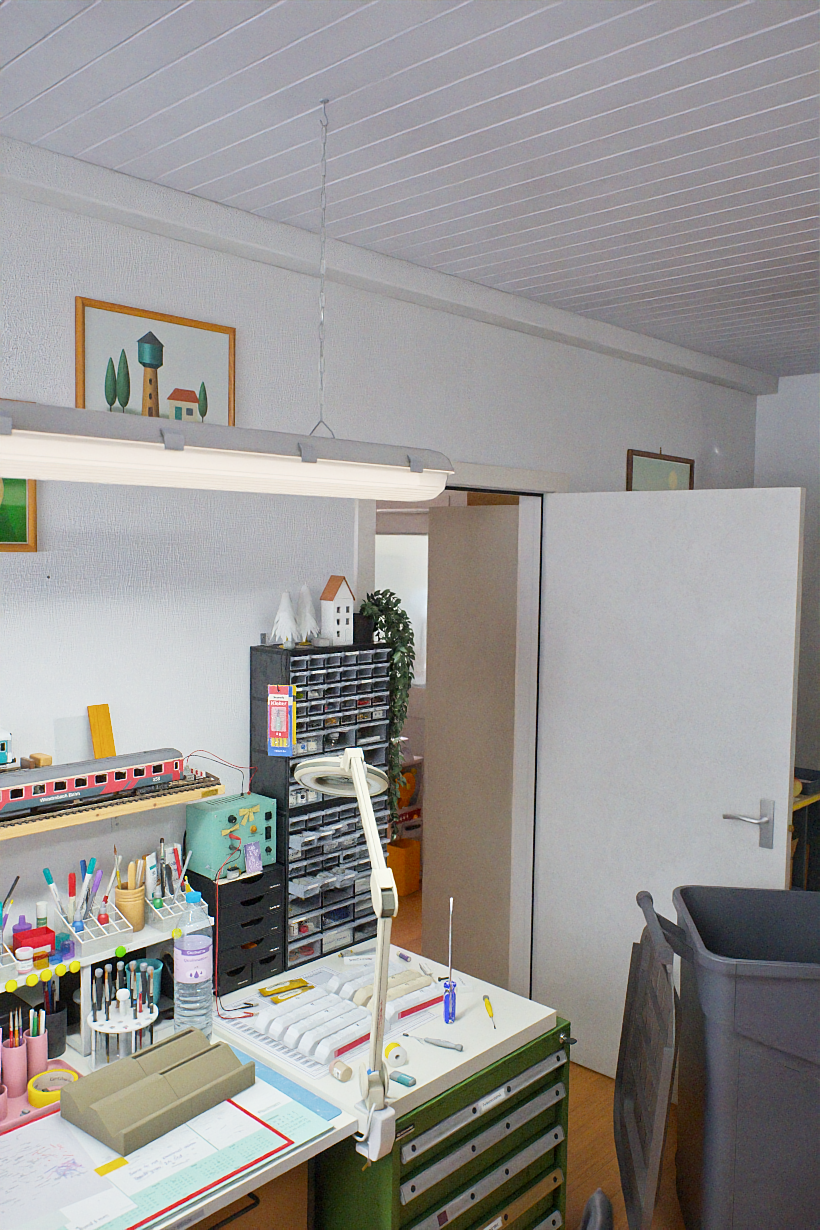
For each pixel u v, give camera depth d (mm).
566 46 1599
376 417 2929
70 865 2303
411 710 5776
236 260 2541
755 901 2870
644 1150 2678
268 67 1684
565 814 3551
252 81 1737
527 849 3710
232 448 1603
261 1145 1835
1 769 2140
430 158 2071
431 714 4208
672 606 3247
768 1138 2408
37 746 2228
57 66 1693
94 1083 1929
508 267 2876
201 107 1844
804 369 4431
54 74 1723
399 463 1881
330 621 2668
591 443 3744
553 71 1684
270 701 2495
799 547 2976
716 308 3331
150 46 1619
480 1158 2218
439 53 1633
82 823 2319
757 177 2149
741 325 3583
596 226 2500
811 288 3057
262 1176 1777
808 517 4580
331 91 1771
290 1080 2076
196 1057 2045
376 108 1838
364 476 1834
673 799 3271
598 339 3555
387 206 2371
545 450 3538
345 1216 2079
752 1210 2425
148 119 1900
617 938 3431
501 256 2767
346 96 1790
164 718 2463
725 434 4516
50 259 2187
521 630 3707
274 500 2673
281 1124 1906
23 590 2185
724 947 2887
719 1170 2435
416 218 2454
